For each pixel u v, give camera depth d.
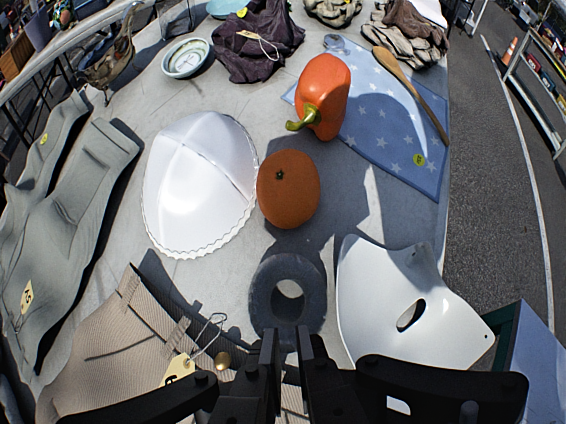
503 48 3.362
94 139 0.202
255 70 0.324
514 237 1.129
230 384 0.059
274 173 0.209
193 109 0.291
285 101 0.324
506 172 1.440
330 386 0.054
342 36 0.449
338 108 0.256
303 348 0.080
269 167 0.211
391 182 0.280
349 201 0.258
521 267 1.014
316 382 0.056
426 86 0.413
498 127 1.744
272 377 0.067
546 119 1.974
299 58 0.385
